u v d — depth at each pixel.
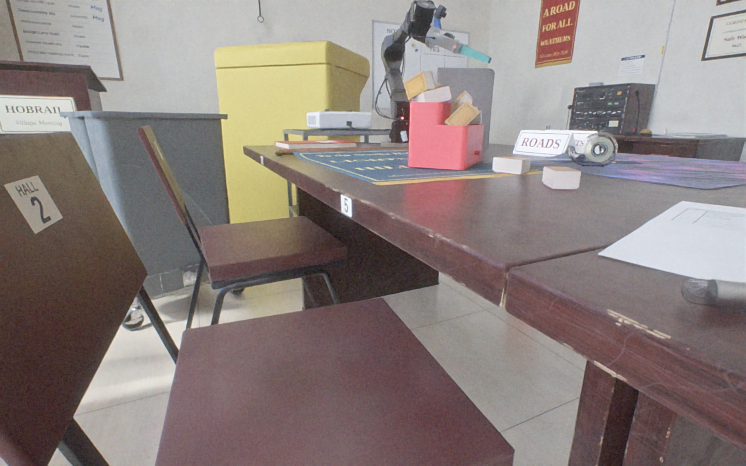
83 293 0.413
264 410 0.498
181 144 1.585
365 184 0.628
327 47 2.237
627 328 0.200
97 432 1.068
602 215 0.428
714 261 0.285
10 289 0.308
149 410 1.153
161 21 3.356
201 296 1.906
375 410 0.500
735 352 0.173
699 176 0.730
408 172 0.772
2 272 0.307
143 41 3.336
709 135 2.656
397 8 4.255
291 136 2.439
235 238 1.224
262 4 3.666
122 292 0.508
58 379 0.323
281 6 3.742
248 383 0.549
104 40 3.212
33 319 0.321
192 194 1.660
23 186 0.379
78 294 0.403
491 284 0.292
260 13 3.612
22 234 0.350
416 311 1.778
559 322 0.239
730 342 0.181
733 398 0.162
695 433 0.397
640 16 3.282
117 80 3.313
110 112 1.372
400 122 1.471
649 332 0.192
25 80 2.133
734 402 0.162
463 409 0.503
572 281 0.250
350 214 0.543
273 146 1.522
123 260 0.551
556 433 1.084
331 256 1.147
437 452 0.437
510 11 4.523
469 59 4.826
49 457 0.282
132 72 3.357
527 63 4.393
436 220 0.402
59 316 0.357
